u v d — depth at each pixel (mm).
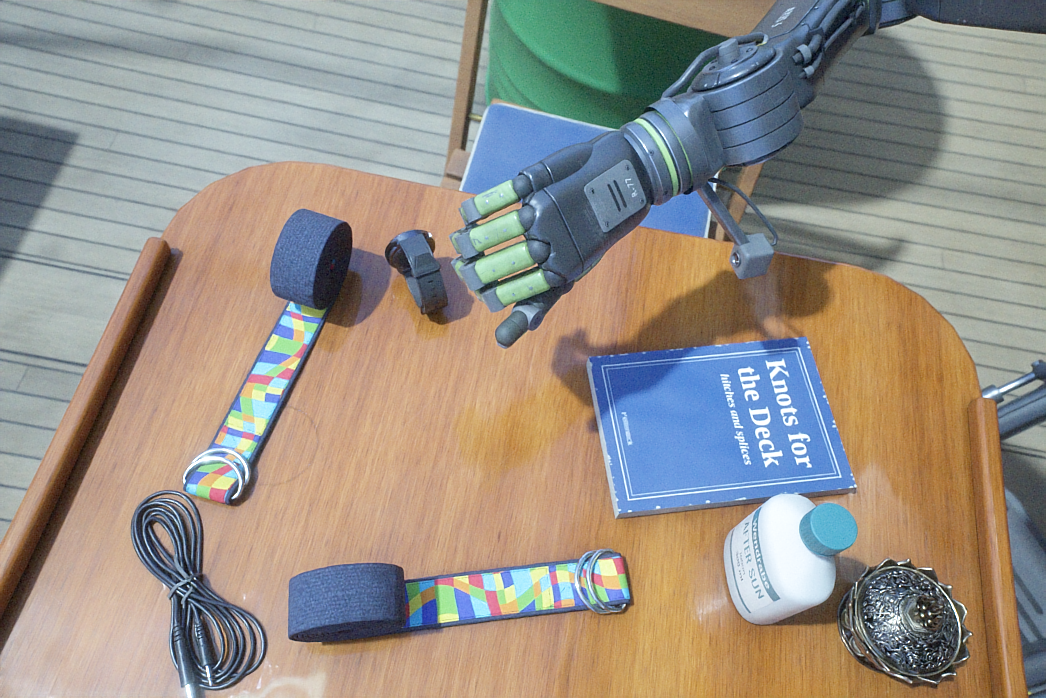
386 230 783
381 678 614
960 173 1837
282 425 691
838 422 734
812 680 638
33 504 627
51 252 1575
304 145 1731
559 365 736
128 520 649
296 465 677
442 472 684
